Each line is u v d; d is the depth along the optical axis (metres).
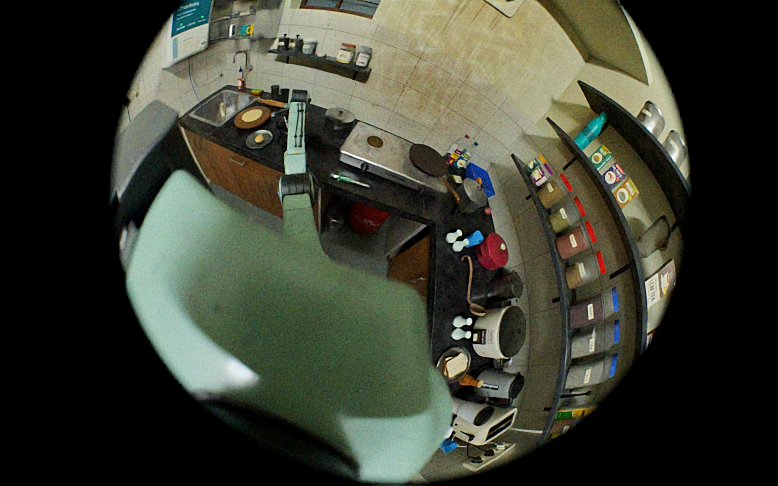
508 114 0.898
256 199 0.998
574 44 0.329
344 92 0.937
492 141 1.086
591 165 0.339
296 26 0.537
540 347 0.356
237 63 0.619
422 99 0.940
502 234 0.955
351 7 0.558
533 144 0.886
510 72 0.681
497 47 0.588
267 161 0.634
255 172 0.748
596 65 0.291
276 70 0.762
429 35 0.622
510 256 0.827
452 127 1.063
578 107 0.521
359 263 1.345
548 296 0.486
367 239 1.508
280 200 0.349
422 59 0.742
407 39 0.655
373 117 1.074
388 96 0.948
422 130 1.115
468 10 0.458
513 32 0.480
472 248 0.843
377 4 0.525
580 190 0.505
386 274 1.383
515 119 0.910
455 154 1.084
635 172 0.186
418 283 0.808
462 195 0.935
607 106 0.251
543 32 0.393
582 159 0.401
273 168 0.668
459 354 0.442
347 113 0.963
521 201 0.890
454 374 0.376
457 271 0.719
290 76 0.818
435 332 0.505
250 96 0.784
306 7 0.489
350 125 0.964
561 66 0.503
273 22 0.431
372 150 0.815
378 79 0.862
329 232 1.387
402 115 1.044
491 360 0.463
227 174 0.801
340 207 1.284
